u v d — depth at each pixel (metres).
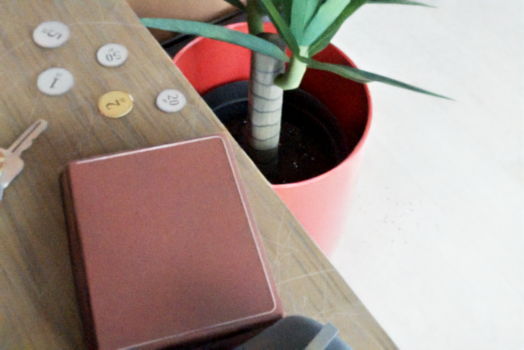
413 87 0.752
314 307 0.387
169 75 0.477
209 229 0.384
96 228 0.380
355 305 0.389
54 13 0.504
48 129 0.444
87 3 0.512
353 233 1.035
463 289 0.994
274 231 0.413
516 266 1.021
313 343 0.311
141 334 0.348
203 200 0.394
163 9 1.091
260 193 0.427
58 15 0.503
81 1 0.512
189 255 0.374
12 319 0.372
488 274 1.010
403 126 1.157
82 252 0.372
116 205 0.389
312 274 0.398
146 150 0.412
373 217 1.053
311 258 0.404
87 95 0.462
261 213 0.419
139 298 0.358
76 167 0.402
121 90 0.467
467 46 1.274
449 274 1.006
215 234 0.383
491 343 0.950
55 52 0.482
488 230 1.053
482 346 0.947
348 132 0.981
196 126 0.453
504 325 0.966
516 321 0.971
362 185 1.085
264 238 0.409
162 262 0.371
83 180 0.397
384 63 1.236
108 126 0.449
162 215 0.387
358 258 1.011
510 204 1.082
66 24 0.498
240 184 0.402
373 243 1.027
